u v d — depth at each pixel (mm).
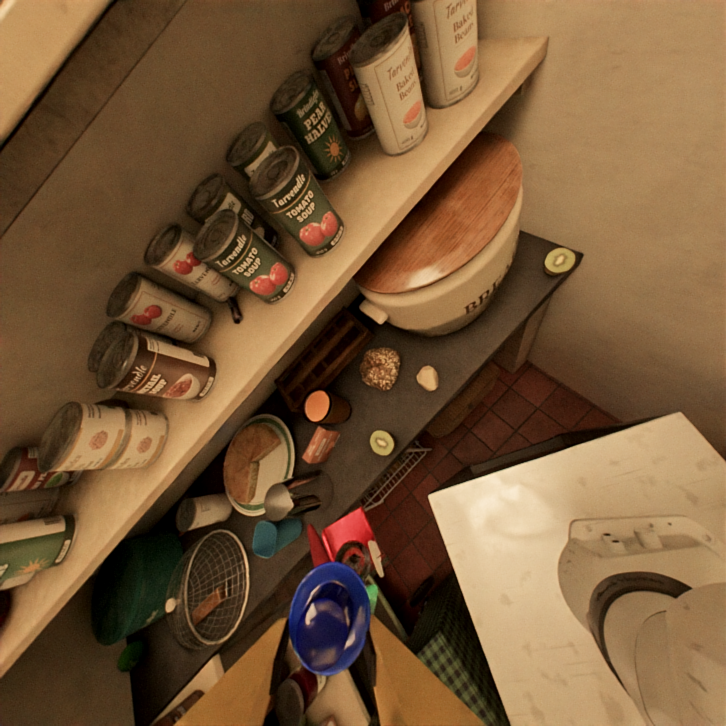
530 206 564
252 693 68
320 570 119
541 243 602
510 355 1102
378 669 89
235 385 368
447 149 343
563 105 382
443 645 628
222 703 65
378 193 372
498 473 477
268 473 707
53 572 406
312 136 372
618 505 399
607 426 614
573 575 365
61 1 130
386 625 1010
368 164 404
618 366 796
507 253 443
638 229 443
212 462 818
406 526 1296
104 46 274
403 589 1217
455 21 295
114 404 428
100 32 268
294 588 1097
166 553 720
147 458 378
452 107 365
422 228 417
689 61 275
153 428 383
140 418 376
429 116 379
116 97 310
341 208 397
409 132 352
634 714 333
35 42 132
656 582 280
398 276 414
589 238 523
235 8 326
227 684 72
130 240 394
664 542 344
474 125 343
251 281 339
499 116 460
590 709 349
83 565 382
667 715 161
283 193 287
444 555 1193
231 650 883
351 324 705
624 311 607
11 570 355
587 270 590
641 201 407
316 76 416
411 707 64
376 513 1375
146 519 795
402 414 610
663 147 341
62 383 449
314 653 92
